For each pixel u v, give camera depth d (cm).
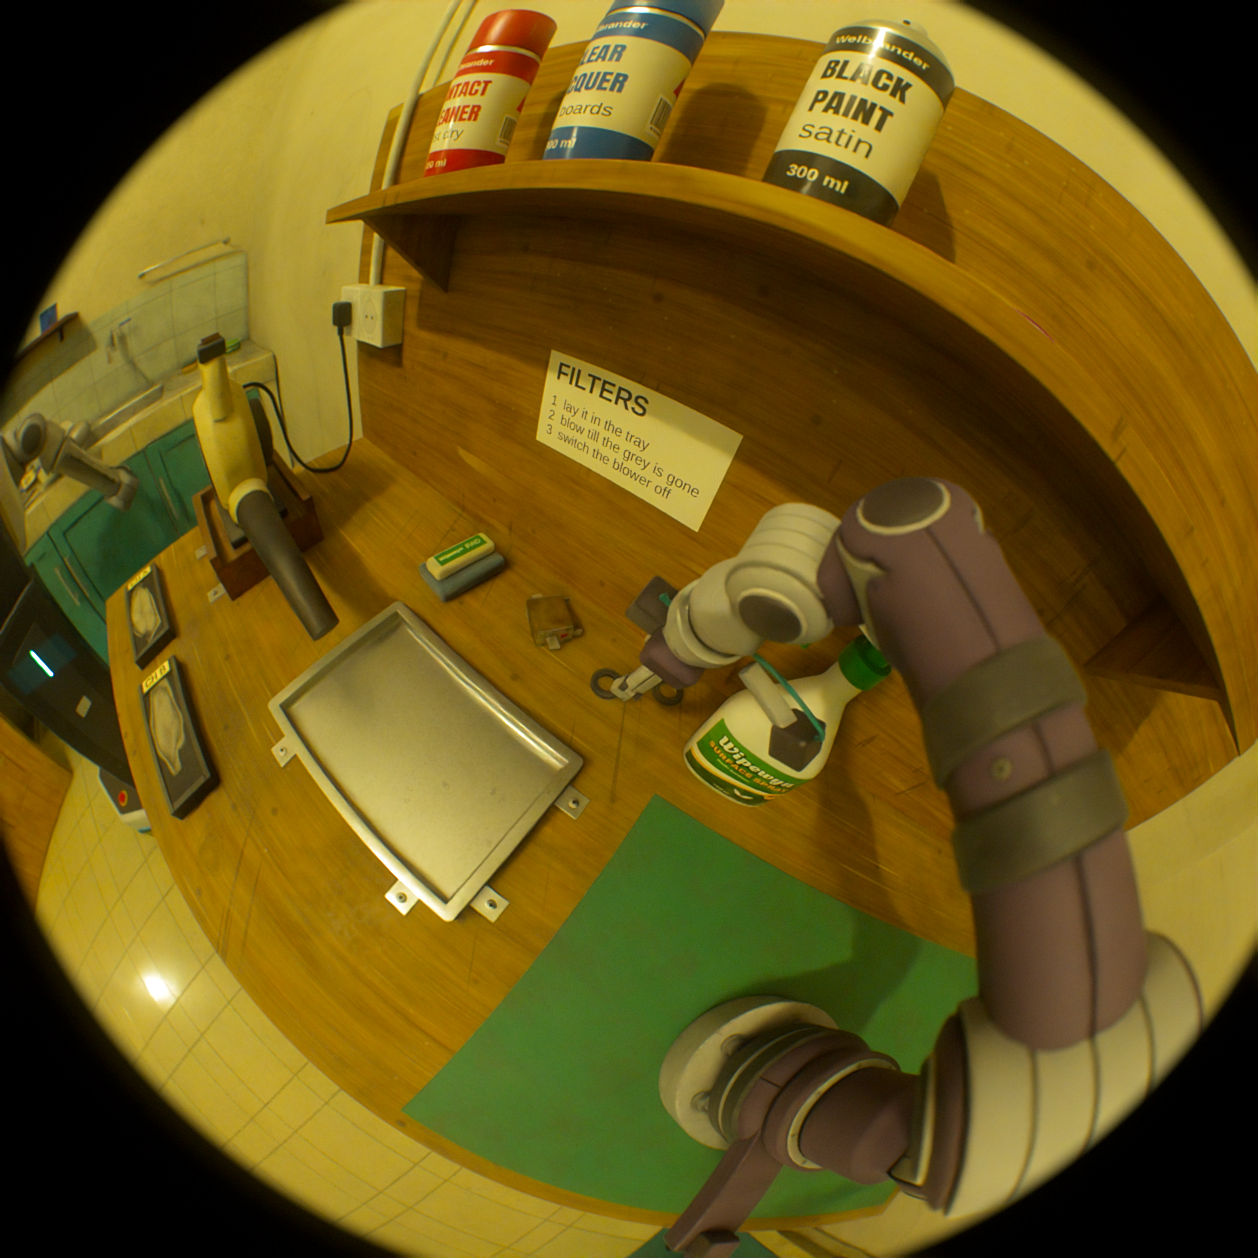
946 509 8.0
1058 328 11.3
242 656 29.3
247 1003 28.2
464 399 41.5
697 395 28.8
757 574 12.2
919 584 7.6
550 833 32.0
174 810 15.0
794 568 11.6
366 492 51.2
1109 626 18.1
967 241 11.6
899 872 37.3
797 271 18.0
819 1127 7.4
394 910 22.5
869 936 30.8
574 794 34.8
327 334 51.4
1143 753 18.1
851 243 8.6
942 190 9.9
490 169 11.0
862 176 7.6
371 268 31.9
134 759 14.7
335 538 44.0
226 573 29.6
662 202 10.9
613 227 22.0
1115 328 7.9
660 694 44.7
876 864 37.6
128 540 45.9
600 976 24.2
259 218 36.3
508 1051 17.1
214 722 23.7
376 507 49.9
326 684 32.1
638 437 33.8
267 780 23.9
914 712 34.5
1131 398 9.8
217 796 19.9
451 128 10.3
